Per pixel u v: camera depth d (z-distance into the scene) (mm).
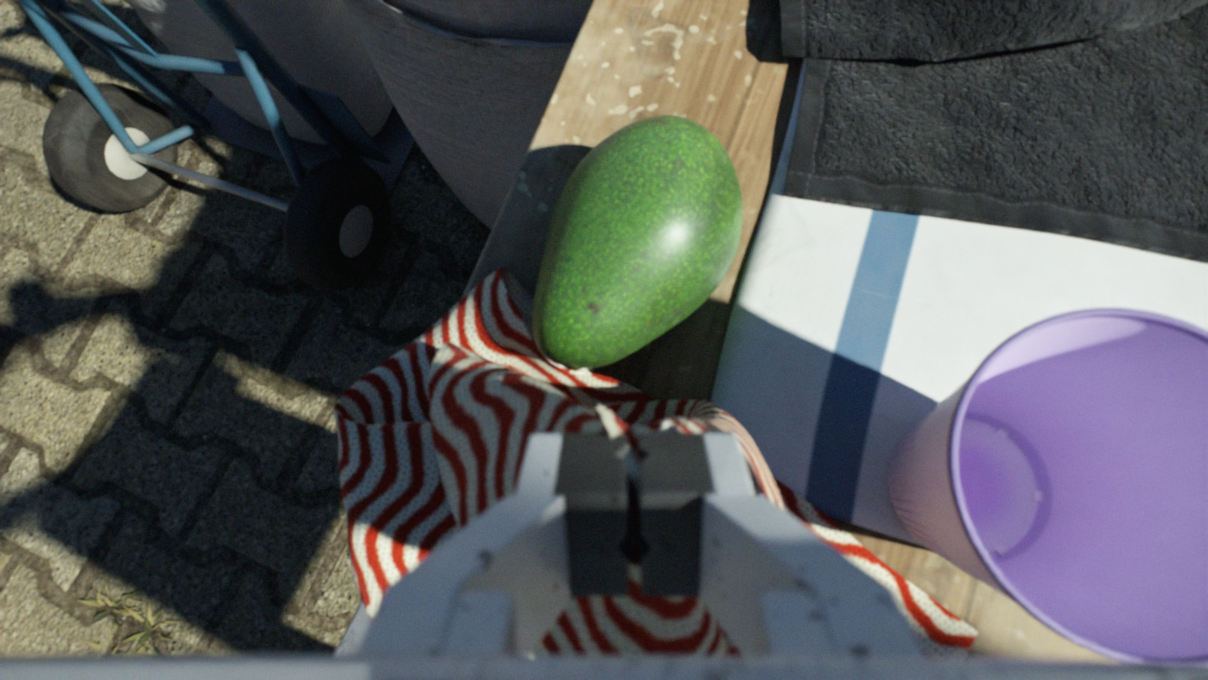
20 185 1190
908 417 213
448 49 583
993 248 225
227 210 1139
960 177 227
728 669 51
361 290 1079
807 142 236
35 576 1014
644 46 259
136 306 1112
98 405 1071
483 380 158
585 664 52
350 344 1058
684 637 114
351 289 1081
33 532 1029
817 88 241
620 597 103
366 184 968
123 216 1156
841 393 217
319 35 899
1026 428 197
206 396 1058
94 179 1018
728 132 247
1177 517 156
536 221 245
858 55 239
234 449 1035
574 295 184
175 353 1082
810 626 62
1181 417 153
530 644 84
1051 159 226
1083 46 236
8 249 1162
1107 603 153
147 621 976
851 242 231
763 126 246
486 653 61
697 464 89
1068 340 152
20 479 1053
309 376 1051
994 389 184
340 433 212
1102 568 166
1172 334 140
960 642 197
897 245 229
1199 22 232
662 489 84
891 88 239
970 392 137
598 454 92
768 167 242
